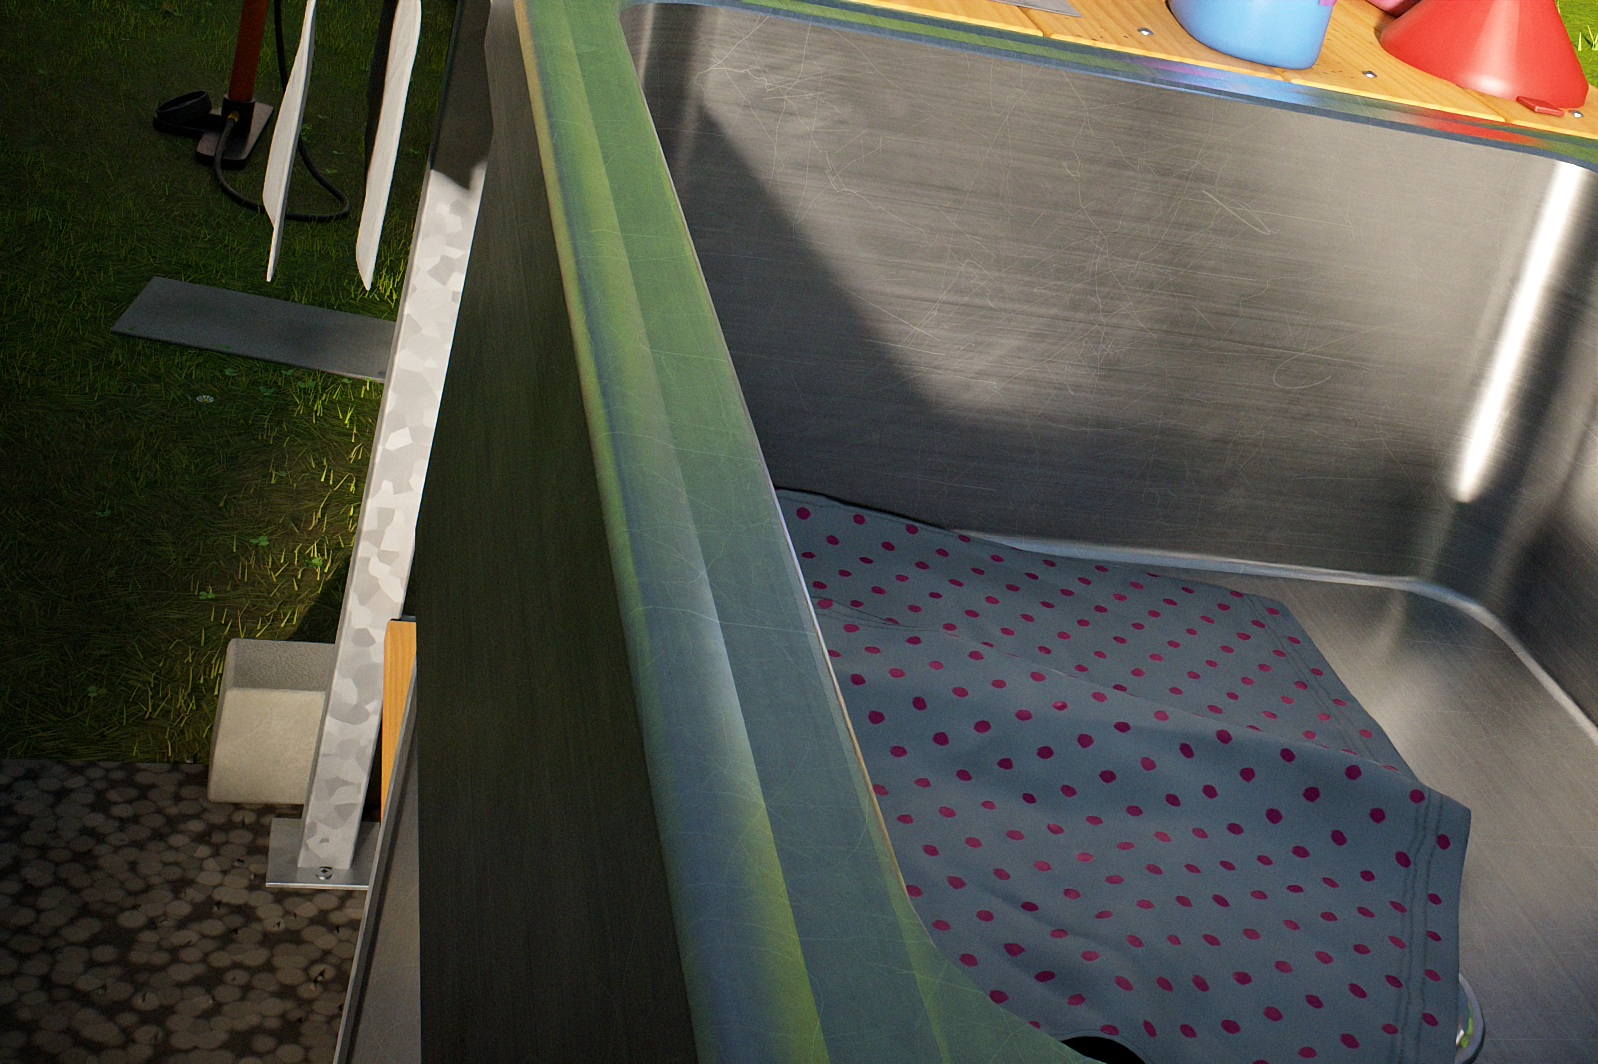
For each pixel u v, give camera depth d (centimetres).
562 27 78.7
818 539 94.5
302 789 170.4
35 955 148.4
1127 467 100.6
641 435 48.4
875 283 94.4
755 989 31.9
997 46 94.1
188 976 150.2
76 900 154.4
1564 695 99.3
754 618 42.4
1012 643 90.5
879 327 95.0
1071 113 95.2
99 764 169.2
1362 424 104.0
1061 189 96.0
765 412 94.3
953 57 92.9
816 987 32.5
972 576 95.3
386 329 257.8
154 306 247.5
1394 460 105.0
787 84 90.9
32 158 276.9
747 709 39.2
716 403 51.4
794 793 37.1
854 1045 31.5
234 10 361.7
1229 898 76.7
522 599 58.5
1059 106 95.0
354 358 248.2
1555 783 91.7
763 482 48.1
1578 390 103.2
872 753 79.8
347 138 317.5
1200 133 97.4
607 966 37.6
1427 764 90.4
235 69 301.6
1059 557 99.3
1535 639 102.5
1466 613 105.6
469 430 77.4
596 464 47.3
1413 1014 72.9
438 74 357.6
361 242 110.5
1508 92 114.0
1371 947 75.9
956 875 74.1
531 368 59.7
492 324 76.0
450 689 70.3
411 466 156.5
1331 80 106.9
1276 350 101.5
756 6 89.9
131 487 209.7
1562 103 115.5
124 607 190.4
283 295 260.3
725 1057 30.5
